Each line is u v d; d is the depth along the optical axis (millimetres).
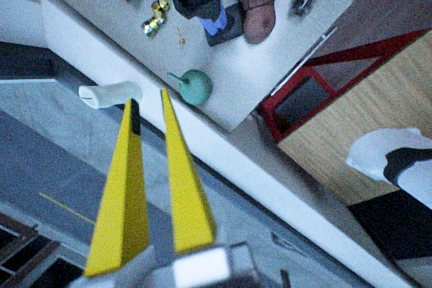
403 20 753
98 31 367
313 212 404
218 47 305
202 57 323
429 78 309
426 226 562
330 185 522
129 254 60
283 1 245
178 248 54
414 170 286
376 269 475
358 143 409
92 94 234
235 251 66
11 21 265
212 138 353
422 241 548
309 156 481
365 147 390
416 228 579
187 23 296
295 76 888
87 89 231
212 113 392
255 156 461
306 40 264
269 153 594
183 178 67
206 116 433
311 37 260
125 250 59
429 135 365
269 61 296
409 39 302
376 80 333
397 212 649
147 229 77
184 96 298
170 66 352
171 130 80
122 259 56
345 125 401
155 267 83
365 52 408
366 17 779
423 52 291
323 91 814
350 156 438
